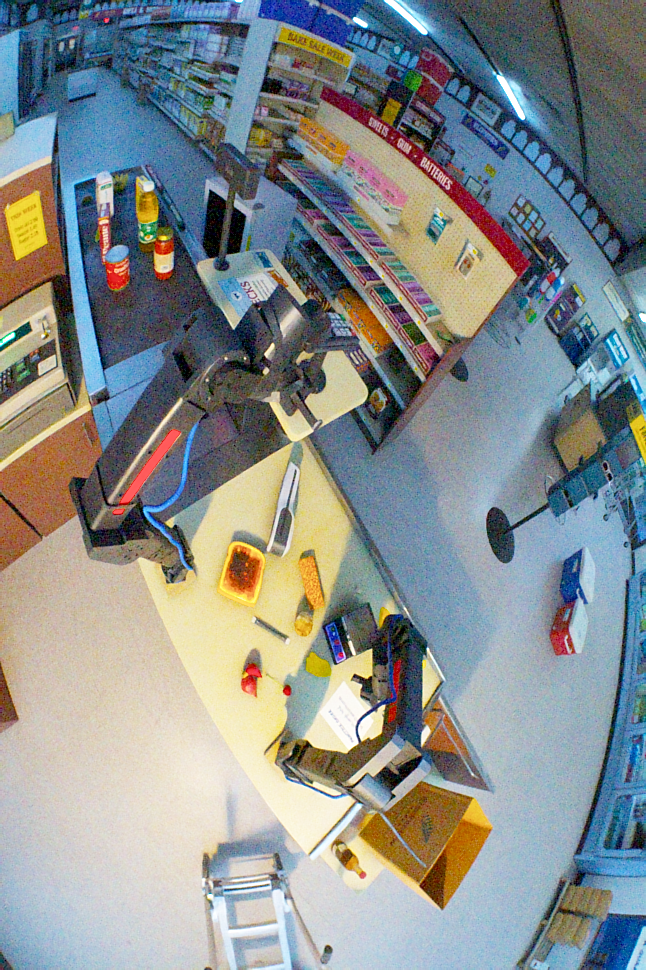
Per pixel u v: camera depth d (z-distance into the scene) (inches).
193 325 10.44
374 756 13.31
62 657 41.20
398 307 72.37
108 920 21.44
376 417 84.63
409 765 14.26
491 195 285.92
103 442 28.91
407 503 87.89
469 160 282.72
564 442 142.39
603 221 187.54
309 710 27.93
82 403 35.12
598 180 134.93
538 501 121.94
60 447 35.72
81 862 25.53
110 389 31.26
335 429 87.28
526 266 47.28
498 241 49.71
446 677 33.76
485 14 62.89
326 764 17.11
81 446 39.54
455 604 81.81
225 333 10.63
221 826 41.90
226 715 24.86
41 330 29.28
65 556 48.14
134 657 48.28
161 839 36.06
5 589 38.61
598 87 43.16
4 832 17.60
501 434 126.27
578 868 55.32
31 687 35.39
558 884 51.76
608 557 148.67
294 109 106.61
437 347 63.31
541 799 66.47
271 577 31.66
